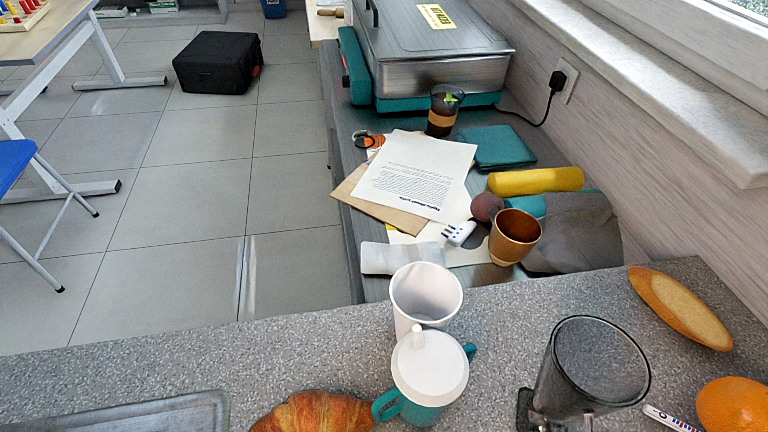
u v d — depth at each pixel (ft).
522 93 3.753
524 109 3.584
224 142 7.570
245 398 1.539
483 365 1.651
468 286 2.204
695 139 1.905
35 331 4.746
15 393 1.535
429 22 3.604
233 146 7.484
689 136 1.934
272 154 7.330
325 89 5.269
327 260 5.595
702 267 2.042
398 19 3.646
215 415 1.485
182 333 1.726
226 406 1.504
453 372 1.272
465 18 3.699
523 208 2.448
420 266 1.587
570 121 3.087
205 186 6.661
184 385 1.569
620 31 2.784
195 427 1.455
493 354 1.686
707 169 2.030
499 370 1.637
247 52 8.923
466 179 2.865
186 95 8.811
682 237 2.219
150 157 7.195
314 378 1.599
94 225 5.983
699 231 2.112
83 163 7.034
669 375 1.636
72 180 6.704
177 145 7.472
